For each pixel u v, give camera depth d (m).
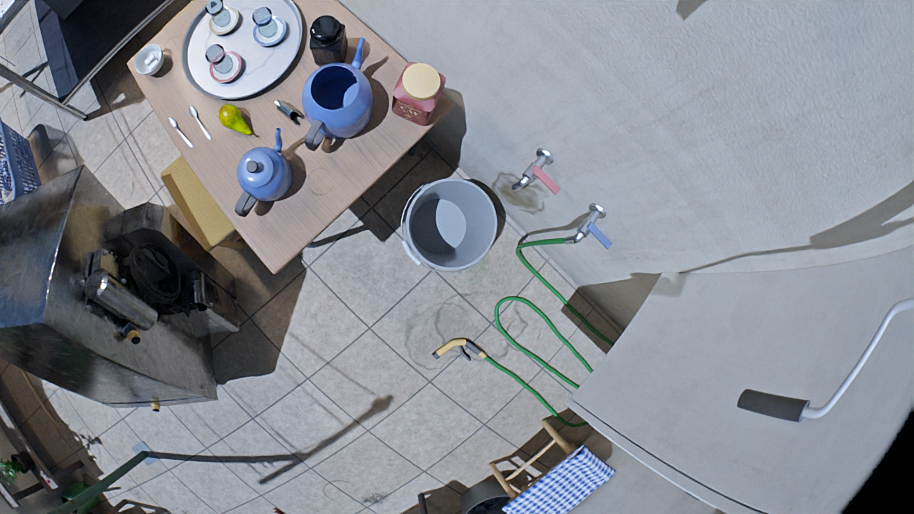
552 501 0.674
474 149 1.160
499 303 1.231
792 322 0.222
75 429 0.932
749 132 0.307
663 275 0.664
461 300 1.254
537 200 1.034
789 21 0.191
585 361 1.128
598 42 0.468
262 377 1.146
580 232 0.754
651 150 0.505
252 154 0.757
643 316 0.617
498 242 1.323
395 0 0.870
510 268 1.288
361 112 0.798
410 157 1.434
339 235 1.339
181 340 0.900
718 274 0.483
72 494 0.627
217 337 1.194
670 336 0.487
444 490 0.955
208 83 0.925
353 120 0.795
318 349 1.193
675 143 0.447
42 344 0.478
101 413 1.002
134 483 0.863
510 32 0.624
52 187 0.755
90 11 1.431
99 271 0.643
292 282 1.279
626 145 0.555
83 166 0.795
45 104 1.518
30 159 1.372
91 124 1.479
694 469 0.185
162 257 0.895
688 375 0.363
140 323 0.693
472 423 1.075
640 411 0.391
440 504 0.925
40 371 0.560
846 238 0.169
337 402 1.118
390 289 1.272
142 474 0.897
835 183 0.185
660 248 0.635
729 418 0.210
